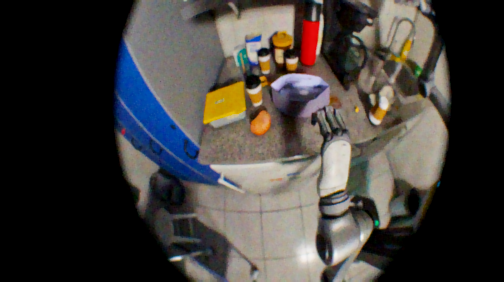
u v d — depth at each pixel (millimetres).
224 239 768
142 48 149
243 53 644
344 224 150
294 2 586
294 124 455
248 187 756
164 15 211
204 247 672
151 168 703
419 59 611
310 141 414
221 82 607
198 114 431
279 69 644
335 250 122
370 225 148
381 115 382
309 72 625
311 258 683
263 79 579
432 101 283
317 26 499
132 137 340
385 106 356
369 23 376
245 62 685
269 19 639
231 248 725
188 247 617
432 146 473
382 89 477
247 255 704
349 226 148
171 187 833
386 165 1074
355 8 359
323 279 178
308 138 420
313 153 394
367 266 495
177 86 308
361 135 410
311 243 769
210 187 1055
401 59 781
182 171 716
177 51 300
